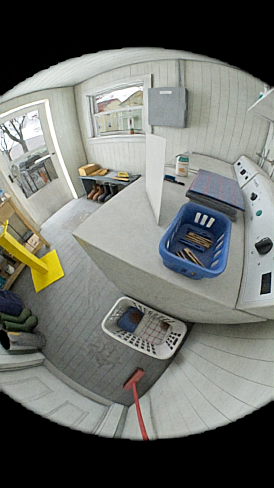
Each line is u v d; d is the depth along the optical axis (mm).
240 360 217
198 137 859
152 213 410
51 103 500
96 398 394
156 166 268
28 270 1218
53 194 1664
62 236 1537
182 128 846
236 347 297
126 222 387
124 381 582
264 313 173
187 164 523
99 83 445
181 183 524
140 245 335
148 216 401
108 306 1035
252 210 368
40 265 1085
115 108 854
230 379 166
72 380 510
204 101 471
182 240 335
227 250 227
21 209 1183
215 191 402
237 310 235
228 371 215
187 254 304
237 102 306
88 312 991
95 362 693
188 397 206
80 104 784
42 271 1152
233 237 347
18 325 639
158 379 591
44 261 1291
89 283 1165
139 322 937
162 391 388
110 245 337
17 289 1045
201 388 222
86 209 1856
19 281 1114
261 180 366
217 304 253
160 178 259
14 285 1071
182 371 471
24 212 1246
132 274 371
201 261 300
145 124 935
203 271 205
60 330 850
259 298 178
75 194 1978
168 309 662
